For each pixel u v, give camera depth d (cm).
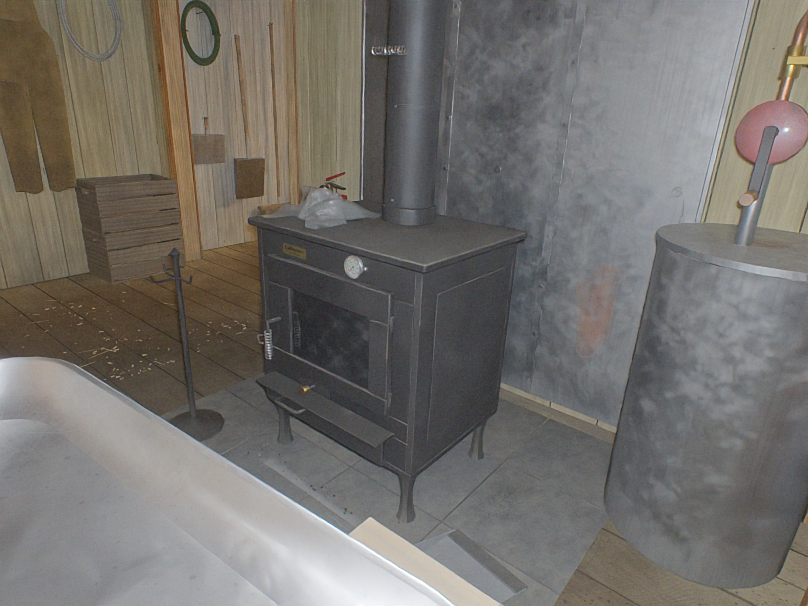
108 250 313.7
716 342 114.6
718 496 123.0
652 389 130.5
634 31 154.6
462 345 141.4
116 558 14.9
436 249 128.3
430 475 167.2
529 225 191.3
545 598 126.8
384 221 156.1
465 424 156.5
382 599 12.9
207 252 395.1
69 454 19.0
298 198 273.4
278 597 13.9
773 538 125.4
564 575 133.4
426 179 149.7
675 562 133.2
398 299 125.5
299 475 164.5
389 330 127.0
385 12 207.8
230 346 248.2
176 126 340.1
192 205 362.6
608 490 153.2
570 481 167.4
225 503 16.1
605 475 170.9
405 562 44.2
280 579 14.2
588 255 180.2
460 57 192.1
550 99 175.1
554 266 189.1
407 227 149.8
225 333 261.7
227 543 15.3
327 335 144.4
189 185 357.2
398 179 149.0
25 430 20.2
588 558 139.6
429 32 135.6
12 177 290.2
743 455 117.9
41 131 296.1
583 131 170.9
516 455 178.7
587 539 145.0
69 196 320.4
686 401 122.1
